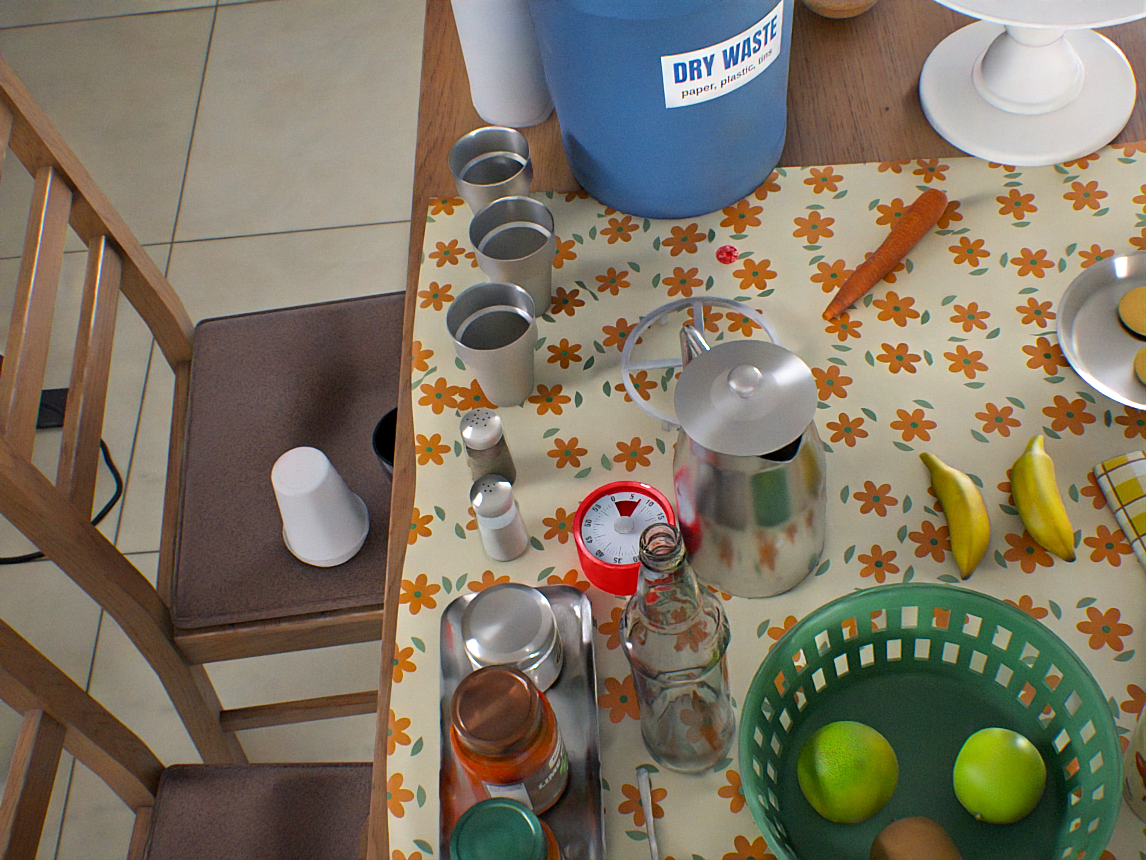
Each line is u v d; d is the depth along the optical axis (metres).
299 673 2.059
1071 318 1.311
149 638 1.614
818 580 1.201
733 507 1.099
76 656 2.115
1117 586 1.168
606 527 1.208
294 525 1.563
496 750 1.022
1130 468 1.207
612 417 1.315
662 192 1.406
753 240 1.412
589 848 1.096
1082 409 1.264
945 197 1.384
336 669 2.056
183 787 1.496
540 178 1.491
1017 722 1.112
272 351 1.805
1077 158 1.420
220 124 2.710
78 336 1.603
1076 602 1.165
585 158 1.419
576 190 1.475
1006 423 1.265
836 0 1.533
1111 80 1.457
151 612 1.583
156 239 2.564
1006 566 1.189
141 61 2.835
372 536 1.635
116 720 1.449
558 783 1.097
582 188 1.476
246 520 1.663
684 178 1.389
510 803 0.994
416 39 2.780
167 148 2.690
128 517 2.241
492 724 1.029
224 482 1.702
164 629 1.616
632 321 1.374
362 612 1.616
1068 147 1.416
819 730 1.070
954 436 1.263
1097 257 1.353
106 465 2.301
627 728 1.148
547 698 1.168
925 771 1.100
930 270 1.367
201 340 1.831
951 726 1.117
